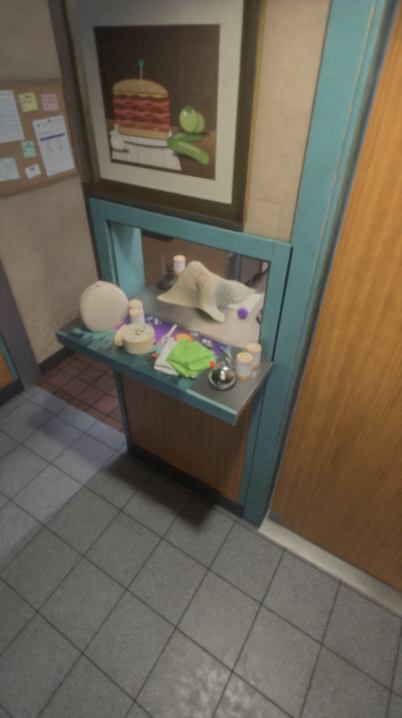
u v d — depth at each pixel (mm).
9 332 2324
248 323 1391
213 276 1437
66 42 1013
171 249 2961
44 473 2093
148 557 1753
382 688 1400
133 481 2061
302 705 1361
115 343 1245
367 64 700
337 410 1274
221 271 2817
